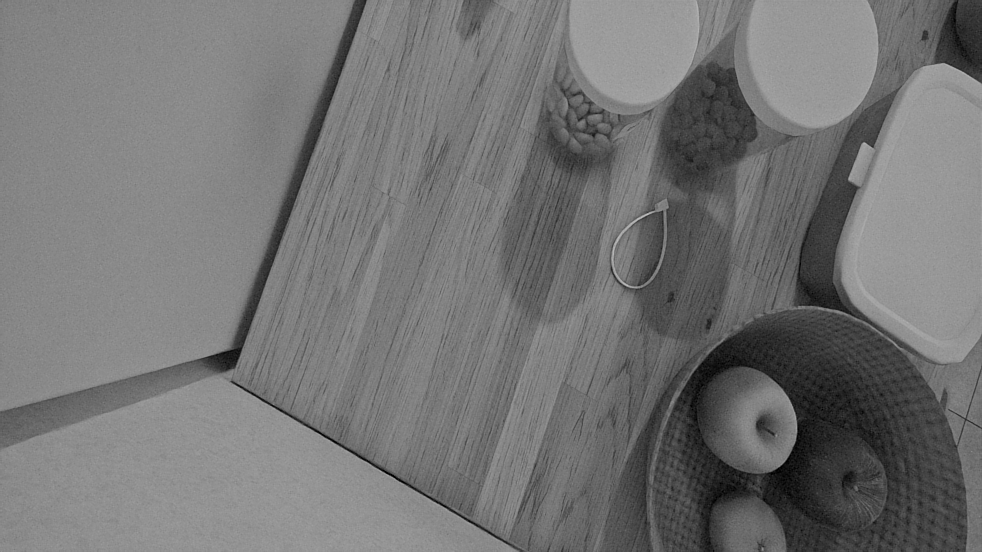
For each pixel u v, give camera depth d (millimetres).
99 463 269
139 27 237
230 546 264
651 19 287
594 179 437
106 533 231
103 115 234
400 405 431
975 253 370
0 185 198
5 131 193
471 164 438
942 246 370
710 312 433
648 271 434
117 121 242
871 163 376
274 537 288
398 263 435
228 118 326
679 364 432
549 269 435
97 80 225
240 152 353
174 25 257
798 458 380
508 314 434
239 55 316
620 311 433
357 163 438
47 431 270
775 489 420
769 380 369
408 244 436
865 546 398
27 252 219
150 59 249
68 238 238
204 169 320
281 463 362
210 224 347
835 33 287
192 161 306
